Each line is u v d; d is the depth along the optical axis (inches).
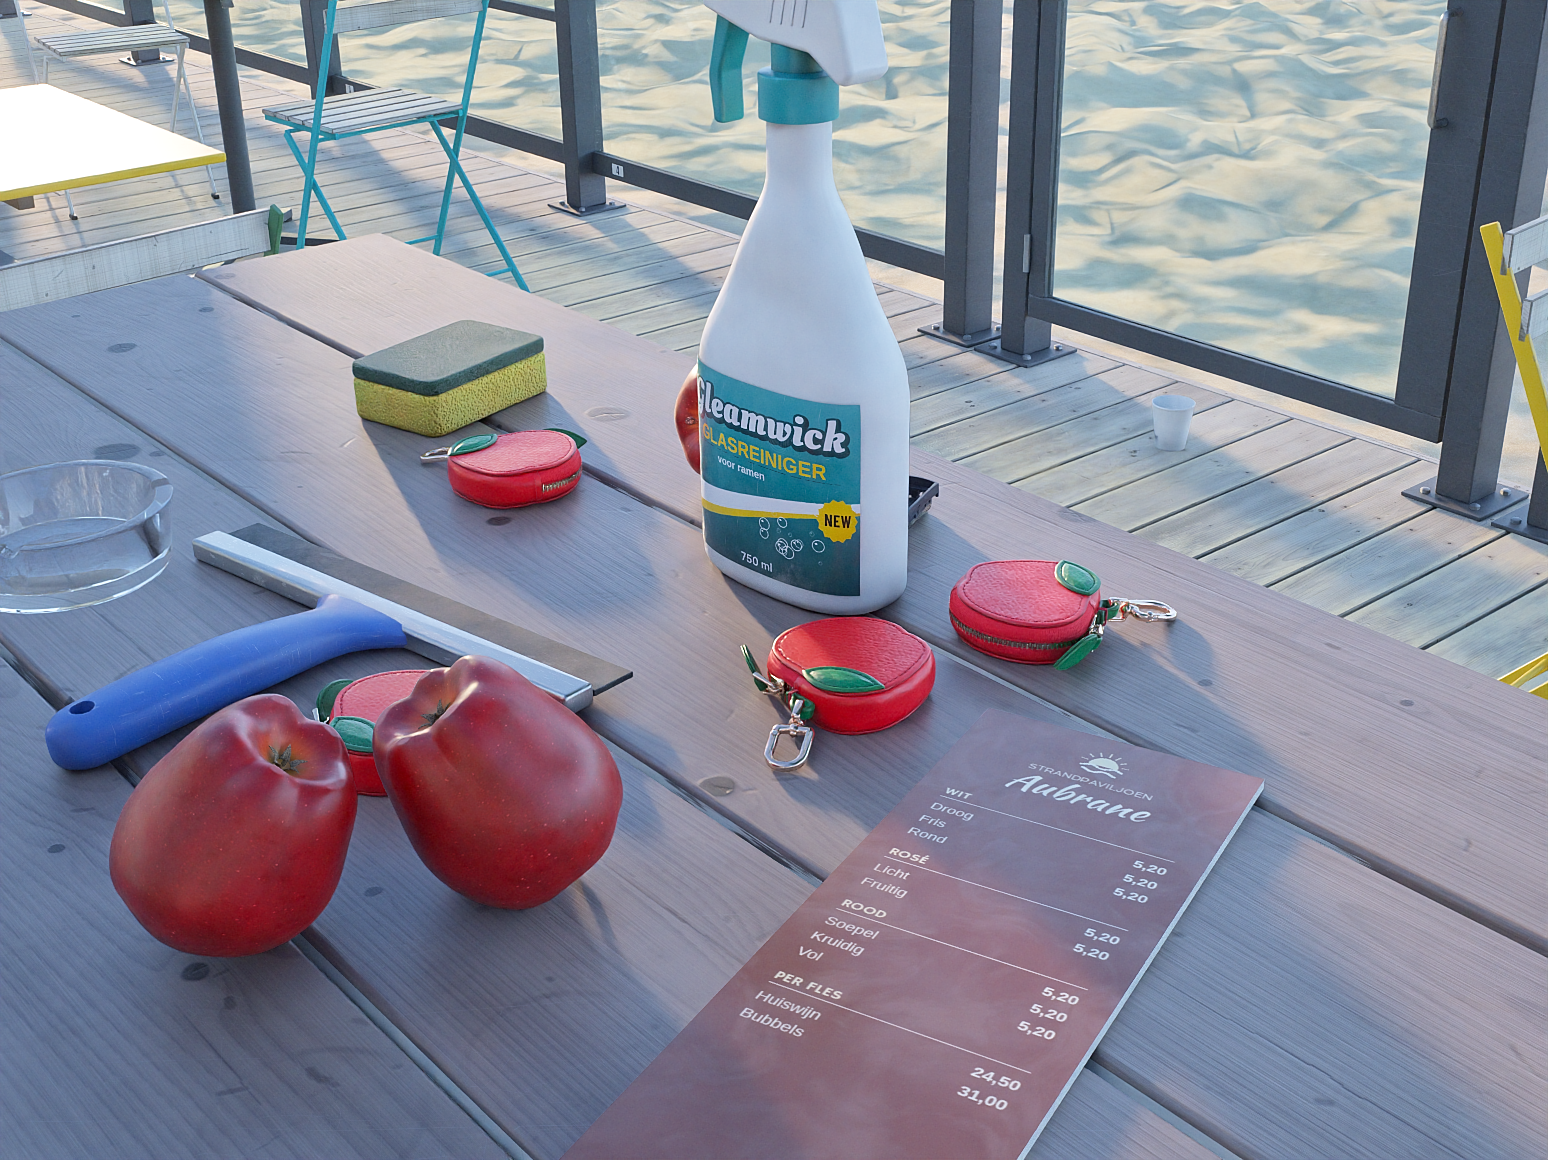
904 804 26.96
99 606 33.39
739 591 33.55
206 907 22.63
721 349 32.09
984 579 32.03
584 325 47.13
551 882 24.26
